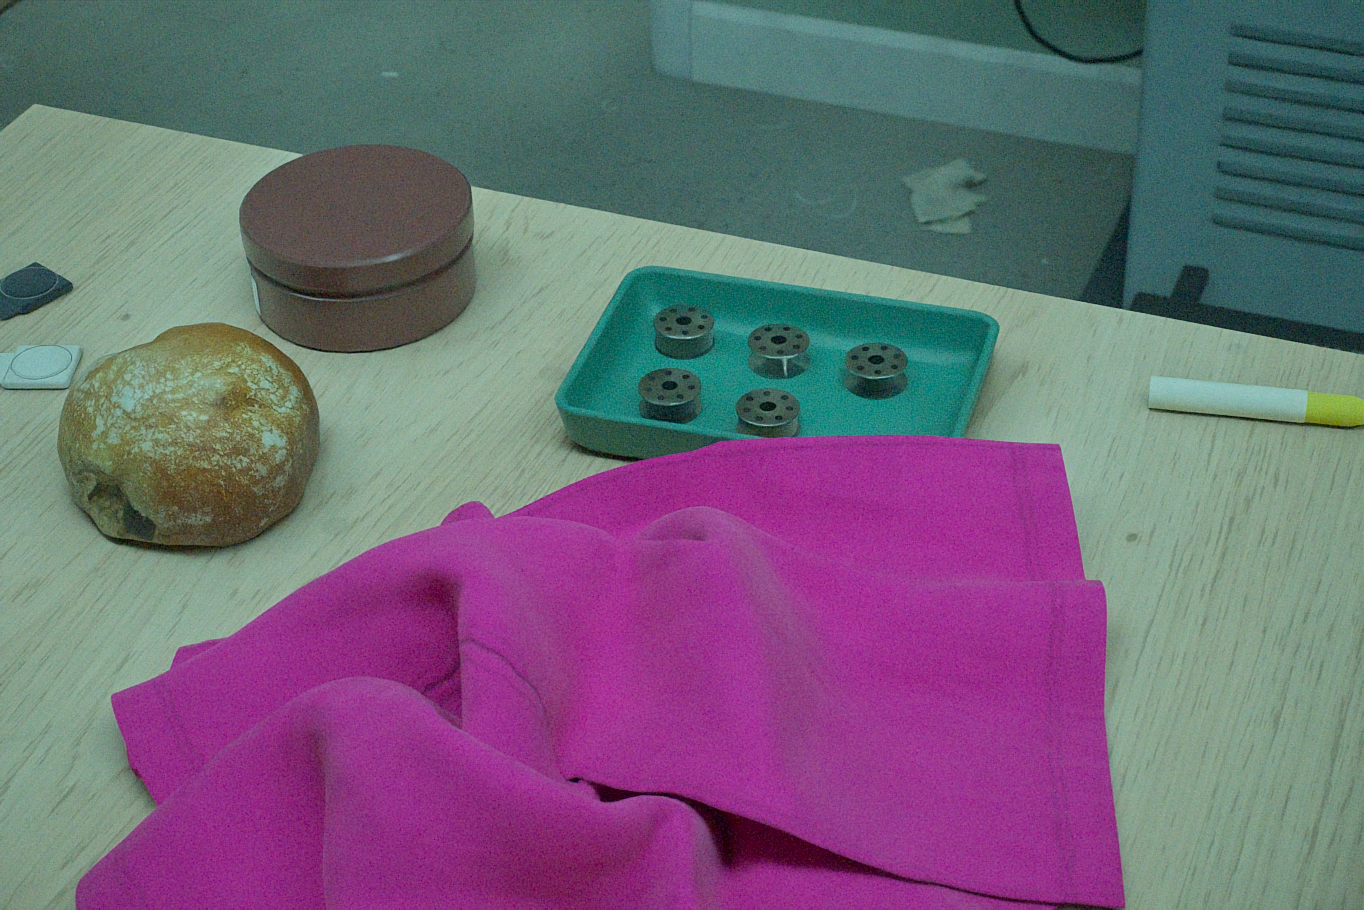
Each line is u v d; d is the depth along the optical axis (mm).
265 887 809
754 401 1016
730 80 3041
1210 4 2270
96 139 1239
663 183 2865
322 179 1109
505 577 846
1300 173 2321
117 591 955
